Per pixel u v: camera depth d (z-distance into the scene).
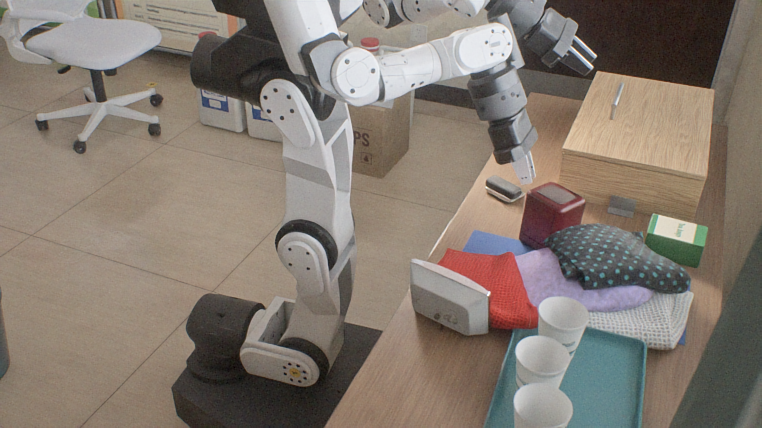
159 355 2.158
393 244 2.648
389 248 2.627
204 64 1.393
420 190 2.969
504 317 1.120
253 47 1.325
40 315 2.301
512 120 1.235
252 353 1.733
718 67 3.194
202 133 3.378
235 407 1.774
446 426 0.991
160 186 2.973
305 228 1.516
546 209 1.277
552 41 1.272
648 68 3.347
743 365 0.650
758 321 0.617
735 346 0.633
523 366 0.973
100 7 4.066
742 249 1.870
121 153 3.206
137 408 1.986
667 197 1.406
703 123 1.539
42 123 3.353
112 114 3.376
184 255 2.577
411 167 3.129
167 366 2.120
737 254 1.929
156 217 2.780
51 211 2.807
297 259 1.525
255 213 2.811
